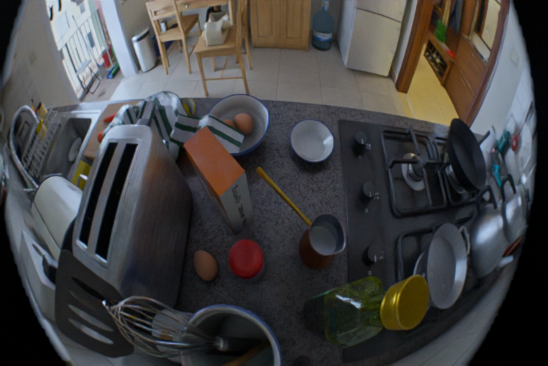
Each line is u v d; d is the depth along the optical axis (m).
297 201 0.428
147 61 2.301
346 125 0.529
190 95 2.035
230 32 1.790
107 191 0.228
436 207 0.355
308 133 0.520
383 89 2.024
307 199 0.430
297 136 0.509
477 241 0.209
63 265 0.071
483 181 0.292
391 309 0.079
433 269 0.252
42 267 0.071
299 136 0.513
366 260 0.325
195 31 2.735
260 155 0.495
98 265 0.165
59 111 0.706
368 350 0.229
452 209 0.354
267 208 0.423
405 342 0.211
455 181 0.397
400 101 1.922
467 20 1.336
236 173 0.294
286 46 2.418
